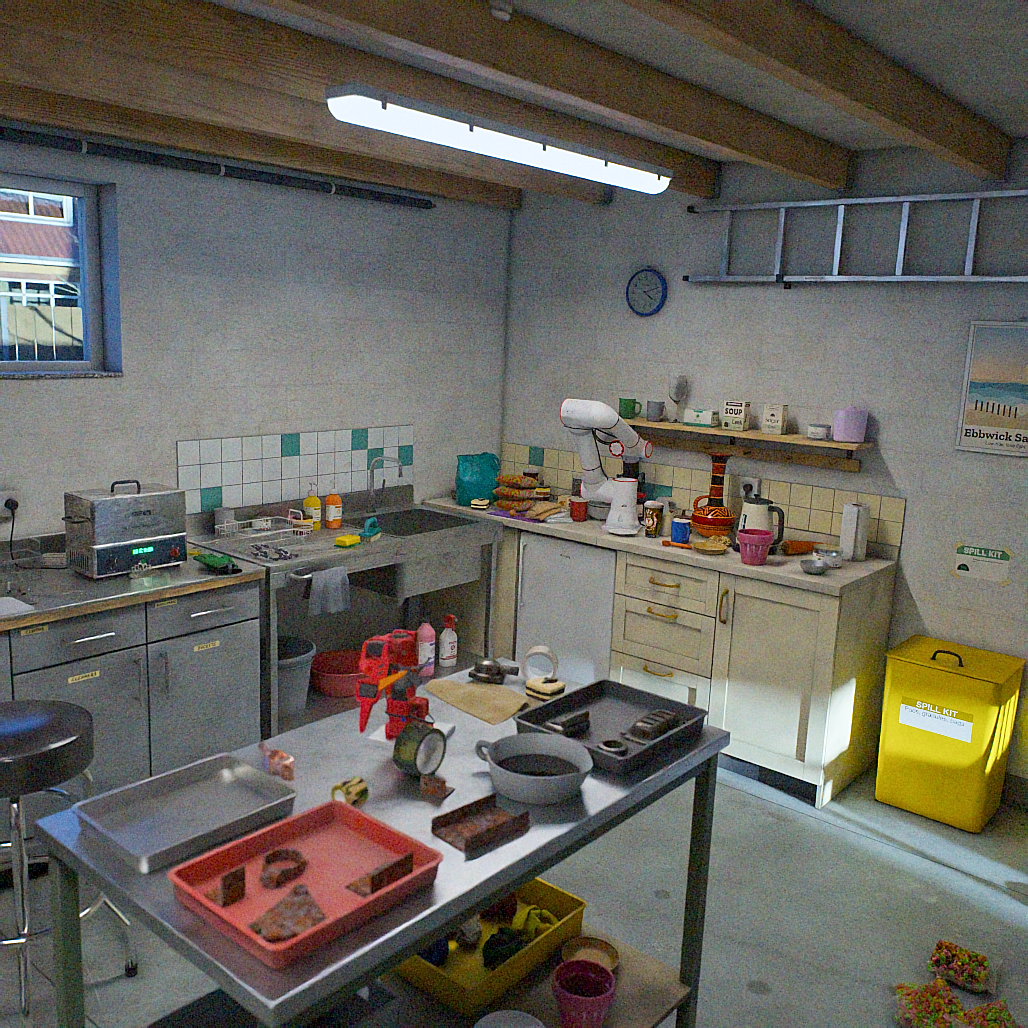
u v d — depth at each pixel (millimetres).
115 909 2630
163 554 3432
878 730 4200
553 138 3116
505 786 1920
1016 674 3662
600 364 4913
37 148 3318
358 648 4748
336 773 2006
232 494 4110
